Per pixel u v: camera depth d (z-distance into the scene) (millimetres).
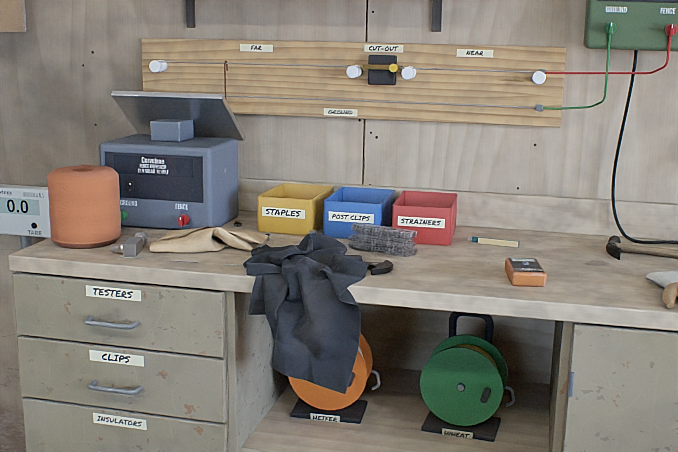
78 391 1928
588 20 1984
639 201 2142
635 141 2121
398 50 2190
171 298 1821
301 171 2342
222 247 1967
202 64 2321
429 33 2183
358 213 2068
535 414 2104
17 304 1916
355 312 1722
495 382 1942
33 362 1940
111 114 2438
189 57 2326
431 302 1686
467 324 2307
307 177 2342
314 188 2288
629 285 1746
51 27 2424
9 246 2614
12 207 2460
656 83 2080
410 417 2079
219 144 2142
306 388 2060
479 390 1958
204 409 1861
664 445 1639
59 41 2428
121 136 2446
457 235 2144
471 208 2230
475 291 1691
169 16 2335
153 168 2112
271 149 2349
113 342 1878
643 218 2134
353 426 2028
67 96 2459
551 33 2113
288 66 2267
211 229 1929
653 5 1941
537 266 1761
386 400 2173
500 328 2288
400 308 2342
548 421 2067
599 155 2149
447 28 2169
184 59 2330
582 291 1701
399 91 2213
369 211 2061
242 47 2284
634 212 2136
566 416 1674
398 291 1697
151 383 1878
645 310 1593
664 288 1684
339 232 2090
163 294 1823
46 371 1937
